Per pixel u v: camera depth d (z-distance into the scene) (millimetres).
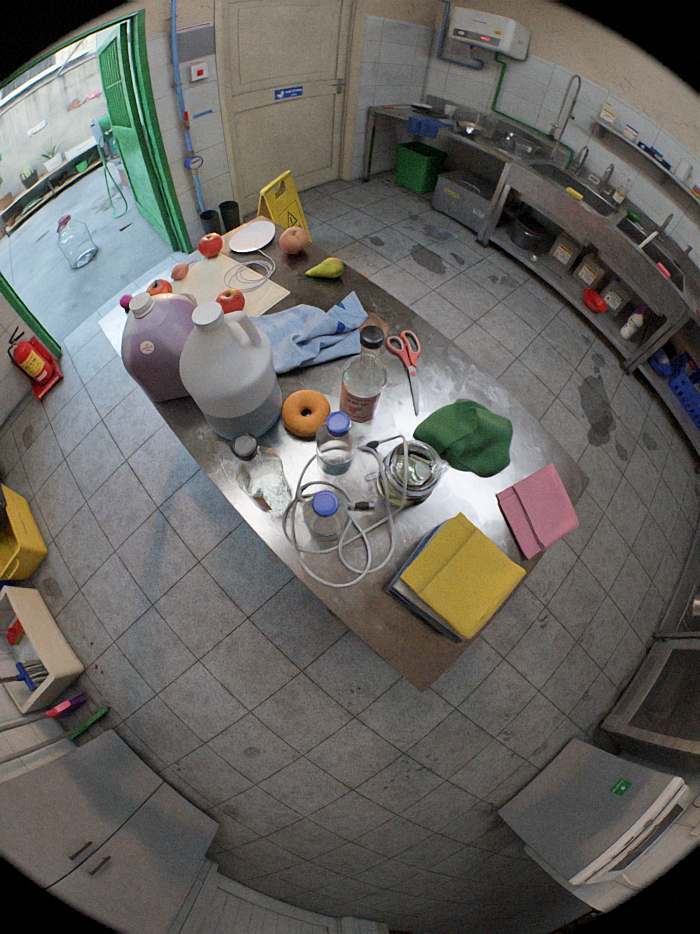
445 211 2105
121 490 1464
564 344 1839
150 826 624
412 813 1064
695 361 1642
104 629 1269
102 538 1393
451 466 715
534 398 1702
